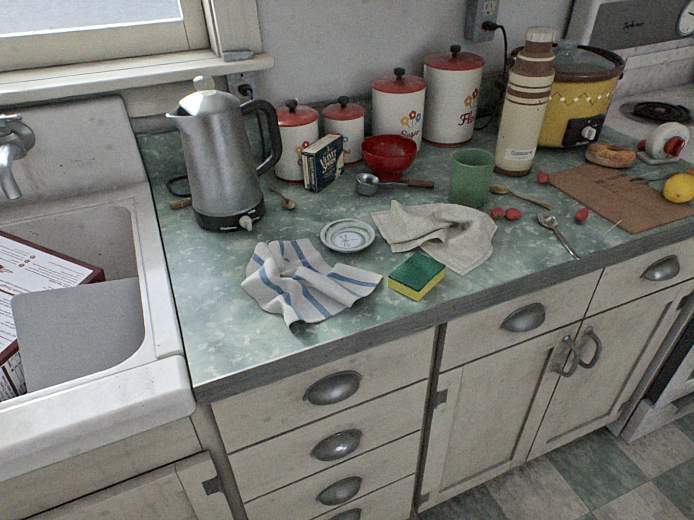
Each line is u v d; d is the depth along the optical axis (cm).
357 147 105.8
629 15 123.7
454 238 81.9
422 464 110.0
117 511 73.3
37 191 95.6
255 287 72.2
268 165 91.4
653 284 101.9
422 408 93.0
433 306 70.9
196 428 72.8
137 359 63.9
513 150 98.5
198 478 76.8
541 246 82.4
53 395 59.3
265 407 73.2
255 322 69.3
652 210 89.8
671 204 91.3
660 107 129.8
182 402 59.6
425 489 116.5
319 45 104.7
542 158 108.9
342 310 70.9
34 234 93.8
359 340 68.1
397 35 110.5
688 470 143.8
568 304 92.4
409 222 84.8
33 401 58.7
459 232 85.7
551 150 112.1
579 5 121.4
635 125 123.6
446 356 85.6
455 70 103.3
